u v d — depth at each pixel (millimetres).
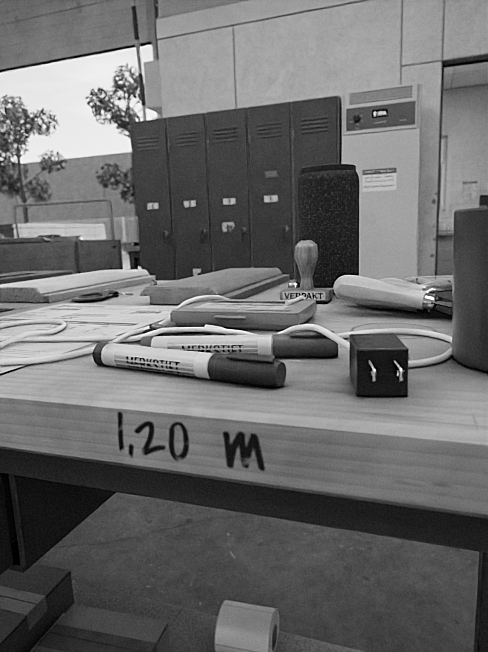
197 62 3804
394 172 2975
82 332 465
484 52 3169
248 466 247
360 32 3387
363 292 487
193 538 1629
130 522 1733
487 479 210
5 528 393
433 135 3355
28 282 771
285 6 3518
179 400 265
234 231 3432
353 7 3373
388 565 1463
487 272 279
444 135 5722
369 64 3406
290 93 3616
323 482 236
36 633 895
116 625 891
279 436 239
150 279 948
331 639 1207
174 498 322
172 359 307
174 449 261
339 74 3481
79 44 6984
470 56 3203
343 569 1453
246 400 261
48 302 691
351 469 230
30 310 622
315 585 1392
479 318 288
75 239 5626
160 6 3841
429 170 3403
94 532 1683
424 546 1543
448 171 5777
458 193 5777
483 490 211
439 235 5366
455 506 217
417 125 2905
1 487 388
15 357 374
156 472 323
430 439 215
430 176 3408
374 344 262
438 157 3374
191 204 3502
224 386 287
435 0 3206
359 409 242
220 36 3709
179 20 3791
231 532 1653
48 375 324
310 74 3546
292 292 592
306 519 293
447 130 5702
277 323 435
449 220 5783
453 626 1232
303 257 584
